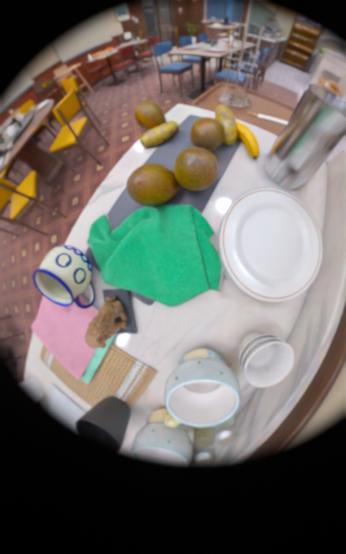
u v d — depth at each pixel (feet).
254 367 0.496
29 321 2.946
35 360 0.528
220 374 0.397
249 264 0.681
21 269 3.498
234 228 0.707
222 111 0.860
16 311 2.976
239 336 0.678
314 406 0.260
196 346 0.664
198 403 0.424
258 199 0.752
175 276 0.683
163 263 0.687
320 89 0.431
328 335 0.434
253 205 0.746
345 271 0.516
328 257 0.683
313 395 0.303
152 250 0.700
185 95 6.031
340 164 0.806
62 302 0.545
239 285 0.627
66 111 2.443
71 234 0.837
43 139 5.711
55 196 4.370
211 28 6.910
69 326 0.617
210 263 0.775
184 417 0.328
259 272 0.671
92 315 0.659
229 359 0.638
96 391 0.520
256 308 0.721
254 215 0.753
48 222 4.058
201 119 0.794
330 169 0.942
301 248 0.702
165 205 0.836
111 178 0.956
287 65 9.614
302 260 0.679
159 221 0.731
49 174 4.439
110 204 0.896
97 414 0.326
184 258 0.715
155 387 0.574
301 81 7.968
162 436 0.296
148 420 0.416
